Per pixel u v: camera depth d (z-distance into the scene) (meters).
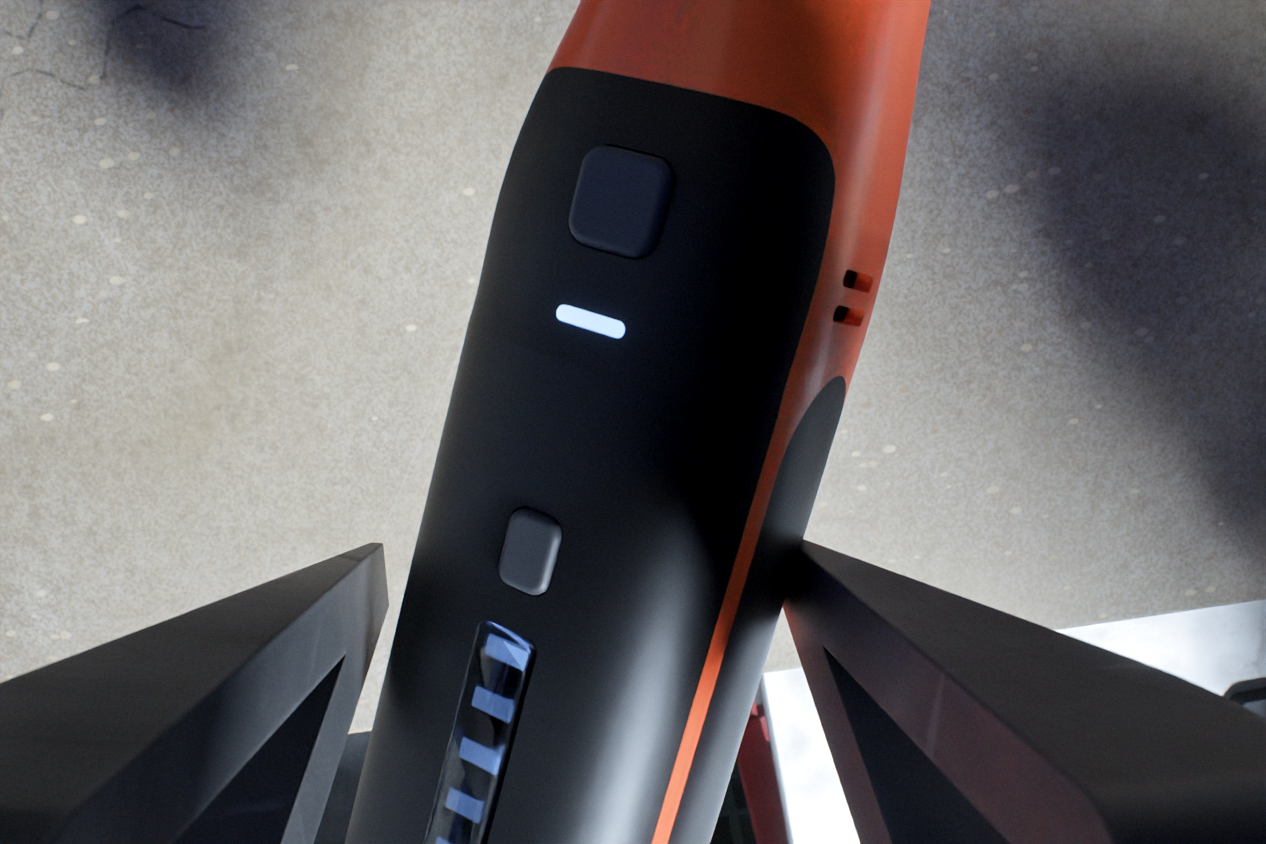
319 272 0.265
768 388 0.114
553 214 0.116
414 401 0.273
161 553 0.280
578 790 0.120
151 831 0.081
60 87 0.254
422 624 0.127
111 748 0.079
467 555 0.123
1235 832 0.071
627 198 0.111
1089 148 0.266
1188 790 0.073
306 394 0.272
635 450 0.114
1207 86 0.264
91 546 0.279
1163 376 0.280
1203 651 0.457
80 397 0.270
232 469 0.276
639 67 0.113
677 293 0.111
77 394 0.270
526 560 0.119
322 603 0.118
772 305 0.111
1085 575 0.291
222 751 0.093
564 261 0.116
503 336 0.120
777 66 0.109
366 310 0.268
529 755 0.121
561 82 0.118
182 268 0.264
